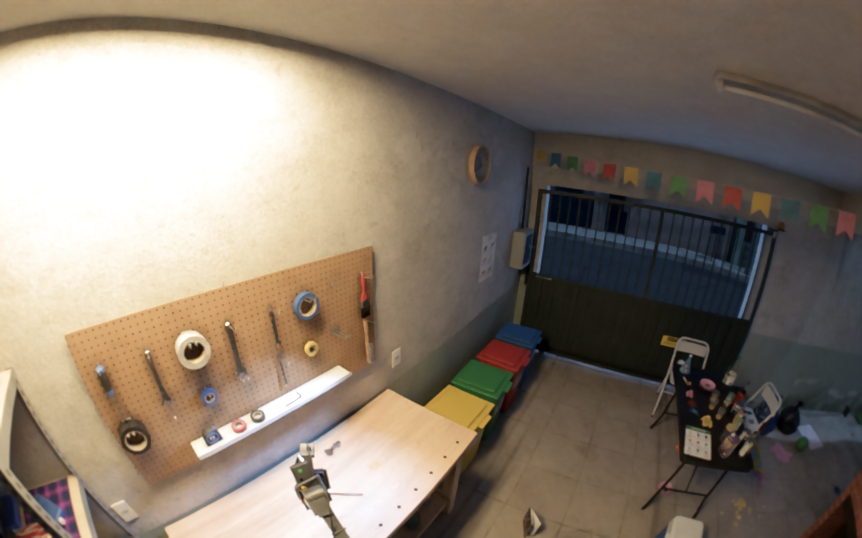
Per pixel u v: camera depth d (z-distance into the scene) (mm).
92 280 507
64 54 276
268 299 1034
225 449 913
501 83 1487
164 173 663
